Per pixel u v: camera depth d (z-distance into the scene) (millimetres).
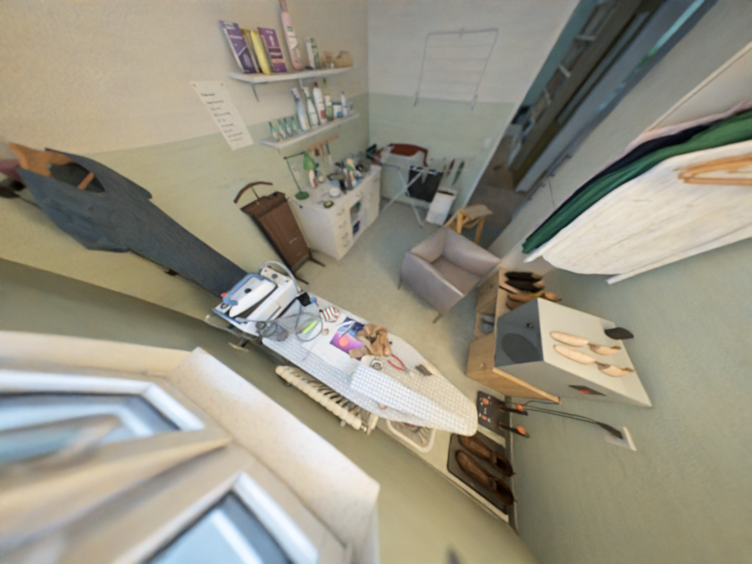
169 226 980
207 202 1261
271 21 1261
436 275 1411
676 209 789
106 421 292
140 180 997
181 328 993
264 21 1230
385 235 2810
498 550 740
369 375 709
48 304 604
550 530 961
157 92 961
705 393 723
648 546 726
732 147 660
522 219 1689
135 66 901
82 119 843
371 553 404
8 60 741
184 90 1025
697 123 805
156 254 841
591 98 2618
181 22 972
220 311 831
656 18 2217
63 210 627
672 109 872
